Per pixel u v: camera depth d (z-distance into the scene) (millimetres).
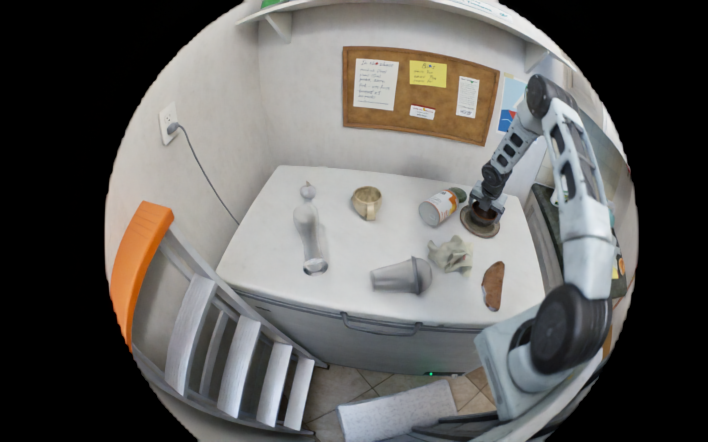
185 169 557
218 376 752
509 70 629
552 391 234
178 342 402
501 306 648
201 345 675
